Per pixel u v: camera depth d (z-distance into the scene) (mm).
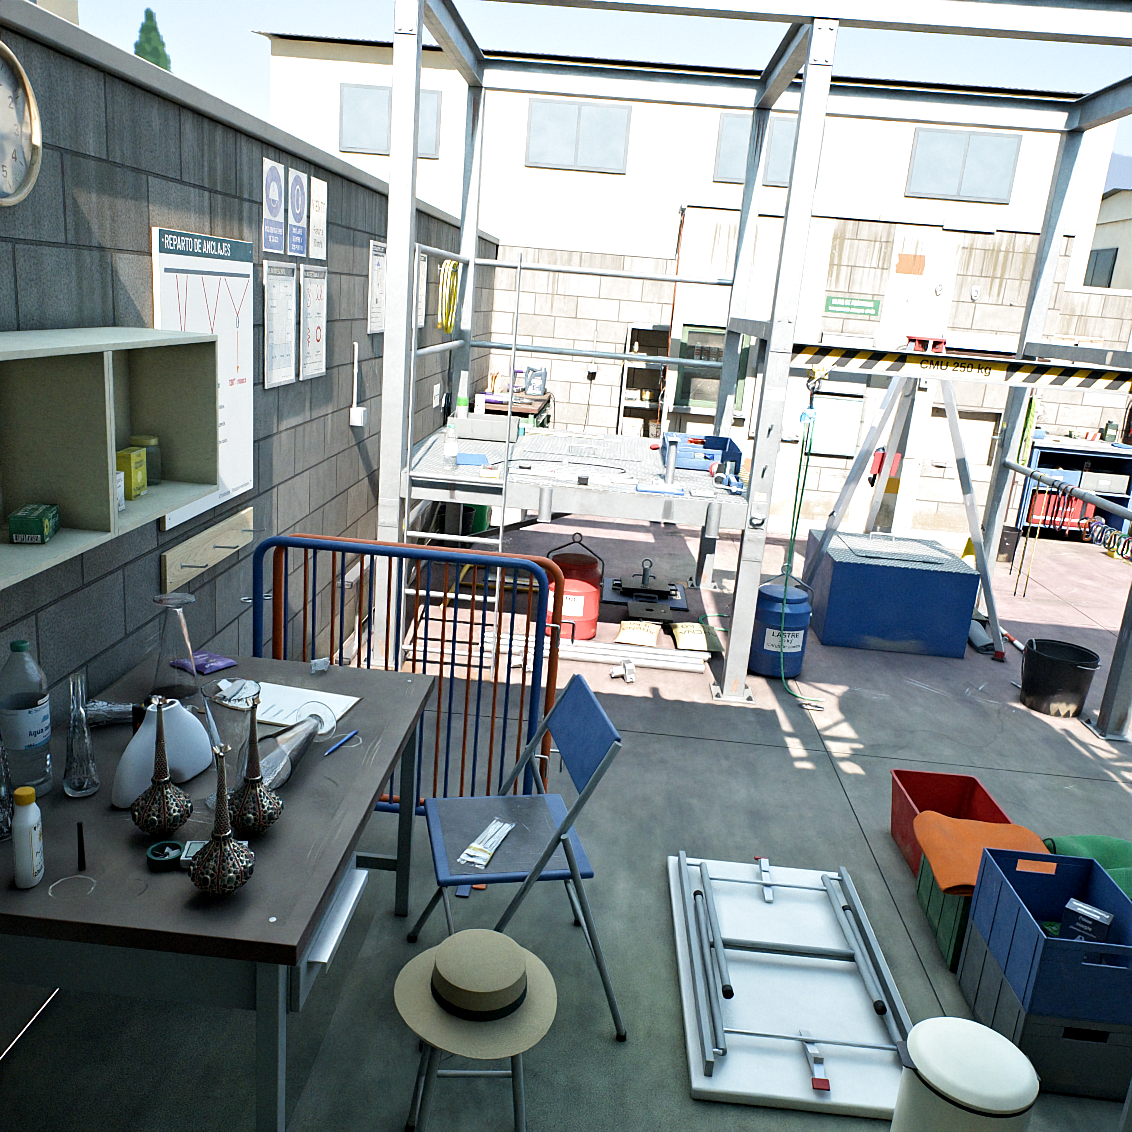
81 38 2159
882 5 3981
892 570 5479
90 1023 2393
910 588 5499
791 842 3481
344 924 1827
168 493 2440
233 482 3279
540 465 5023
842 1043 2442
